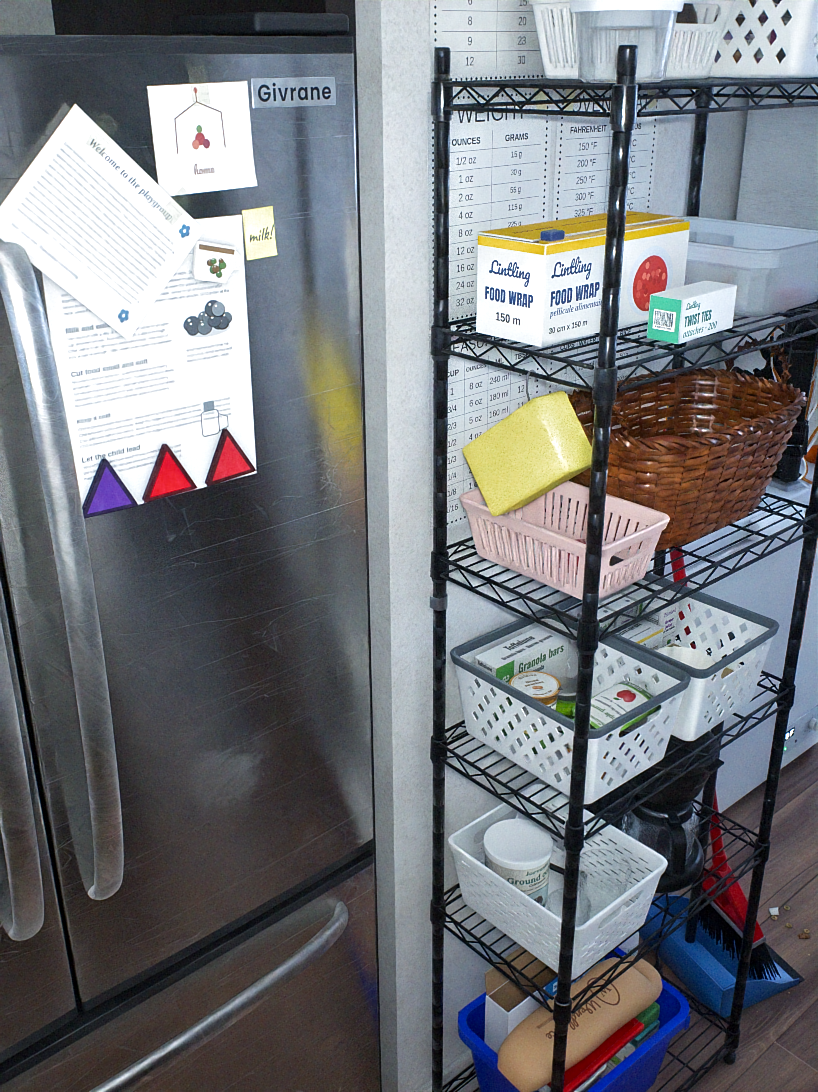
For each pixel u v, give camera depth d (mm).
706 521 1500
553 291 1233
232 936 1429
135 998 1341
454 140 1308
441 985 1791
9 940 1192
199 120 1046
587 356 1600
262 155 1105
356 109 1251
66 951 1256
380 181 1262
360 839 1542
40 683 1123
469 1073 1976
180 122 1034
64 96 957
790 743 2840
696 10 1310
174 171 1045
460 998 1905
